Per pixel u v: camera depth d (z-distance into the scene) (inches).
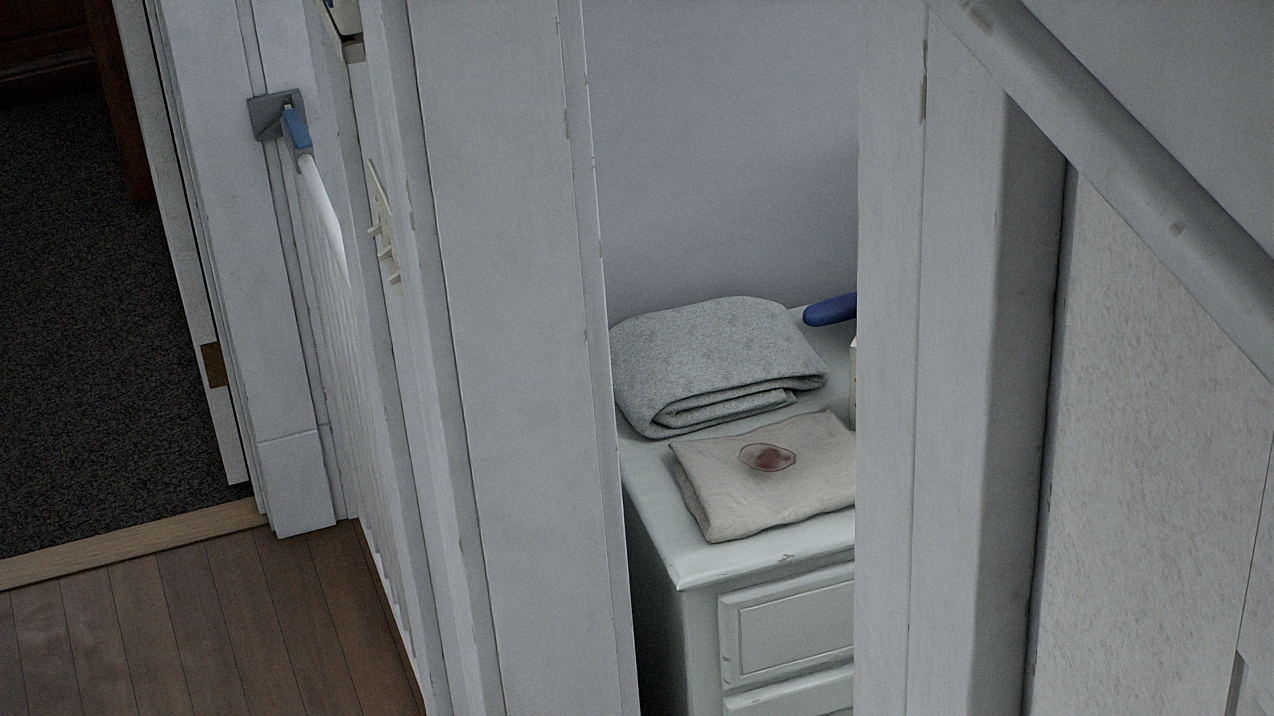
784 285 98.54
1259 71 17.78
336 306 122.18
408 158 69.90
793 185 95.06
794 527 87.73
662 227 94.19
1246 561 22.63
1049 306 25.68
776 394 92.68
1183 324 22.57
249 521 144.40
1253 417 21.65
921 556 30.23
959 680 30.05
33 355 159.27
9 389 156.35
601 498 81.97
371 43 69.80
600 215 92.69
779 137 93.15
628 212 93.08
